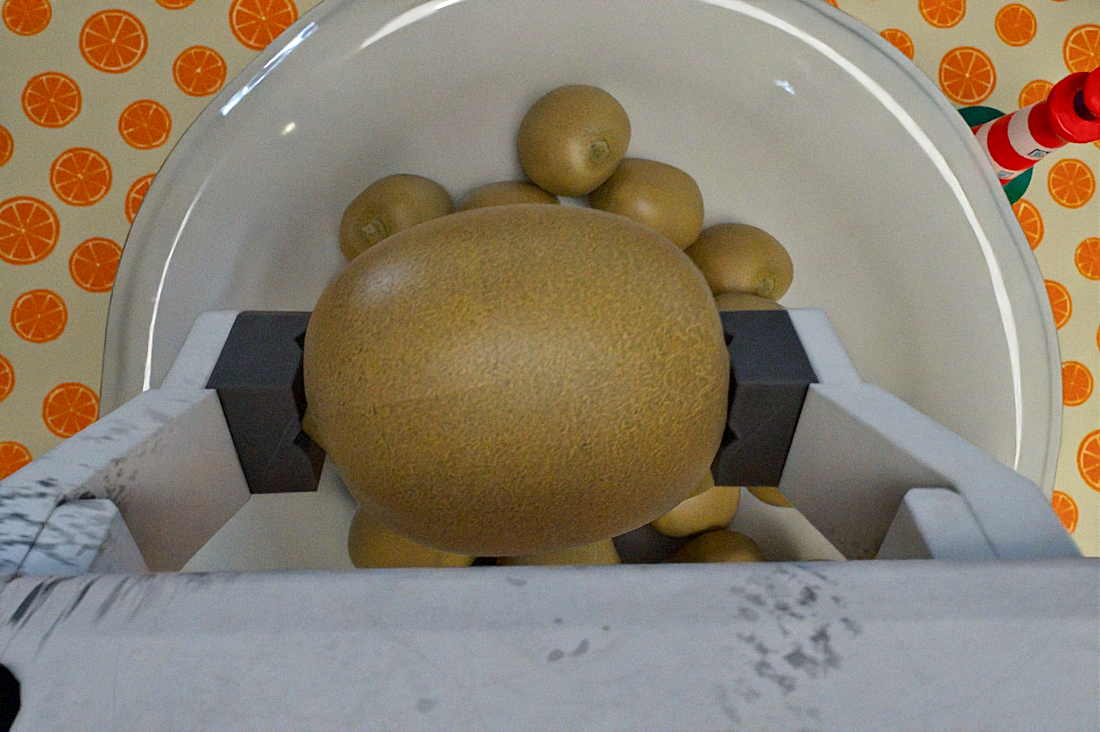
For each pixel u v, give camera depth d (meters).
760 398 0.092
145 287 0.288
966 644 0.055
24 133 0.382
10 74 0.383
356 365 0.077
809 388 0.090
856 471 0.088
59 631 0.055
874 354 0.357
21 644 0.054
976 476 0.078
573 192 0.324
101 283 0.381
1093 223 0.424
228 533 0.301
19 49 0.384
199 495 0.091
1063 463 0.415
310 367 0.082
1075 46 0.429
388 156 0.339
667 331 0.079
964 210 0.317
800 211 0.360
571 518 0.085
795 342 0.096
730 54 0.326
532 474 0.079
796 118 0.335
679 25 0.321
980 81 0.424
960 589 0.059
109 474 0.078
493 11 0.312
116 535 0.073
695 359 0.081
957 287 0.325
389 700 0.051
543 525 0.085
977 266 0.319
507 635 0.055
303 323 0.098
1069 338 0.419
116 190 0.384
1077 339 0.420
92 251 0.382
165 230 0.290
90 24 0.388
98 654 0.053
